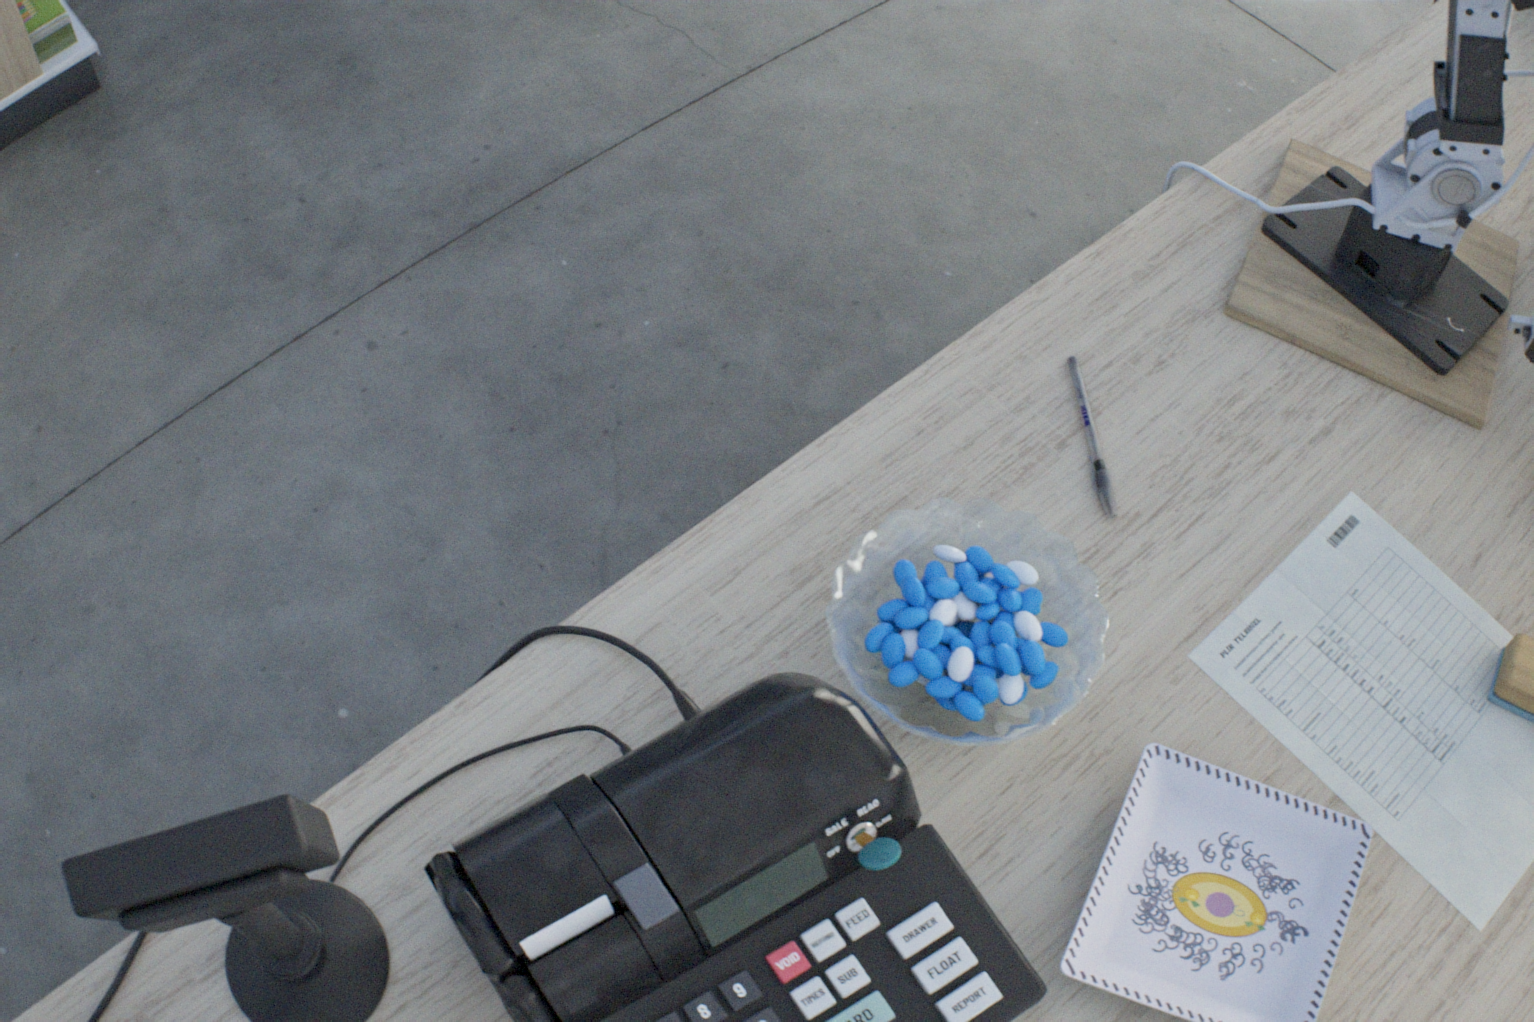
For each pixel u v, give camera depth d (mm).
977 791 917
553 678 957
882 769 837
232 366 2302
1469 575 1009
